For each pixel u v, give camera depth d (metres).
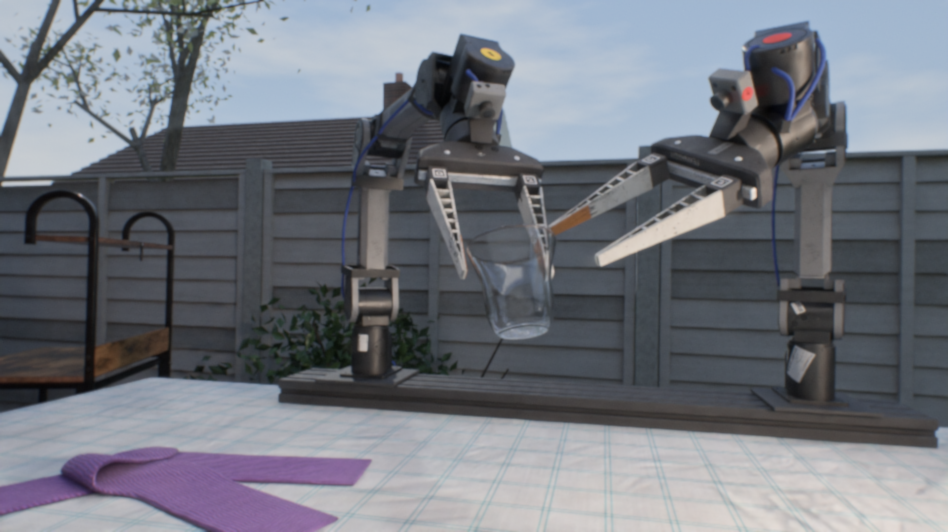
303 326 2.246
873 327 2.203
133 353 1.844
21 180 3.229
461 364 2.601
